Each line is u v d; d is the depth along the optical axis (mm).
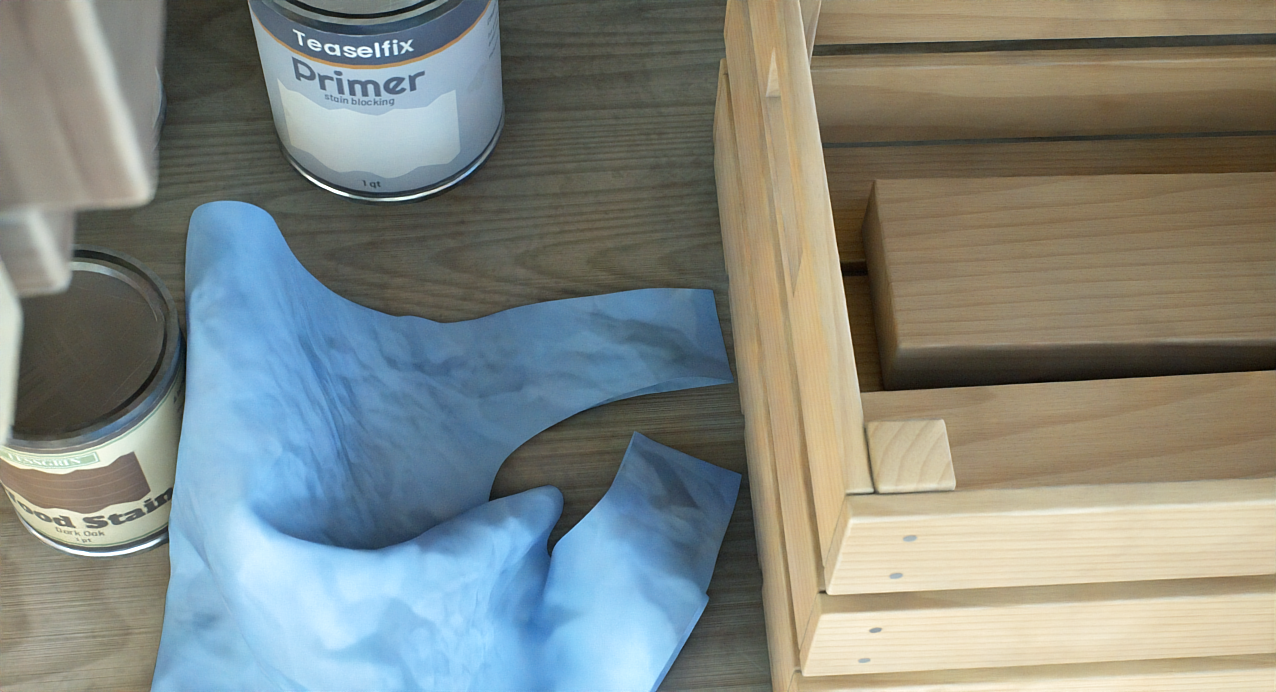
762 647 713
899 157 834
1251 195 782
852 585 550
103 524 697
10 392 182
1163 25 773
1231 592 580
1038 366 752
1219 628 602
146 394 649
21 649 700
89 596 713
